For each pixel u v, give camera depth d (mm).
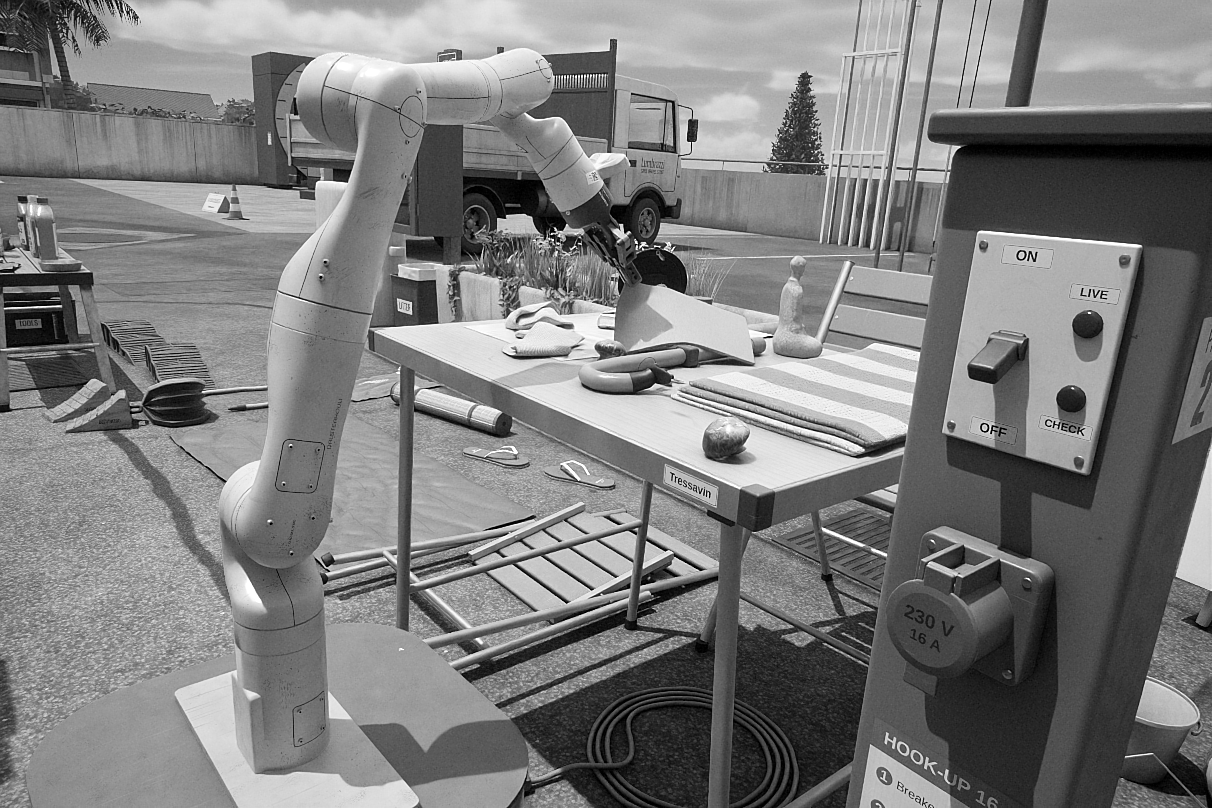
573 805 1275
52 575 1862
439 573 1977
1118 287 438
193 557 1983
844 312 1716
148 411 2998
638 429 840
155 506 2254
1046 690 503
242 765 888
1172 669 1753
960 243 509
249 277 6572
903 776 593
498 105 978
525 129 1085
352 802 846
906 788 592
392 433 2984
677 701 1531
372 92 747
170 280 6180
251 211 14318
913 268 10986
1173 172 417
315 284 771
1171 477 464
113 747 918
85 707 980
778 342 1250
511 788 892
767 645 1752
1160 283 428
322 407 798
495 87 960
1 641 1605
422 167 3846
